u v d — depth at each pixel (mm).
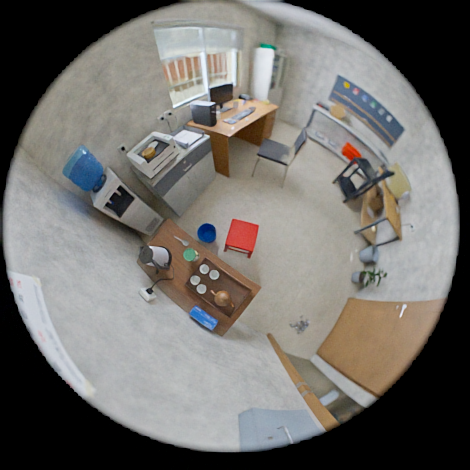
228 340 708
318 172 1921
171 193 1215
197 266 857
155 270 867
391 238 975
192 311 712
